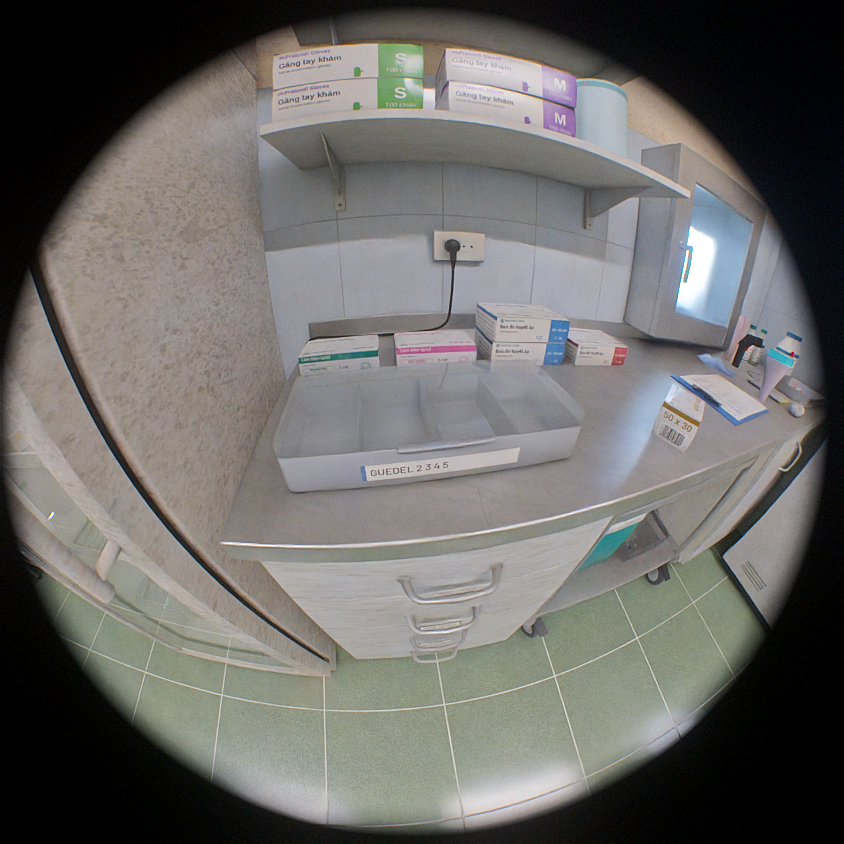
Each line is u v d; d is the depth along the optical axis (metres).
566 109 0.260
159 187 0.182
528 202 0.570
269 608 0.440
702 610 0.700
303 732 0.537
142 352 0.216
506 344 0.534
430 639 0.603
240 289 0.450
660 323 0.632
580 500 0.282
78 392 0.133
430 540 0.258
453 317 0.728
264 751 0.454
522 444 0.308
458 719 0.600
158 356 0.245
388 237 0.609
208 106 0.202
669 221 0.468
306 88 0.225
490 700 0.647
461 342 0.539
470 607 0.472
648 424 0.392
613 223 0.592
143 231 0.182
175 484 0.266
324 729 0.558
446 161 0.494
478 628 0.591
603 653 0.706
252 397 0.522
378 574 0.347
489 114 0.275
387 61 0.212
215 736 0.451
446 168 0.515
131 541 0.177
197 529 0.294
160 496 0.235
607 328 0.776
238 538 0.247
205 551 0.300
